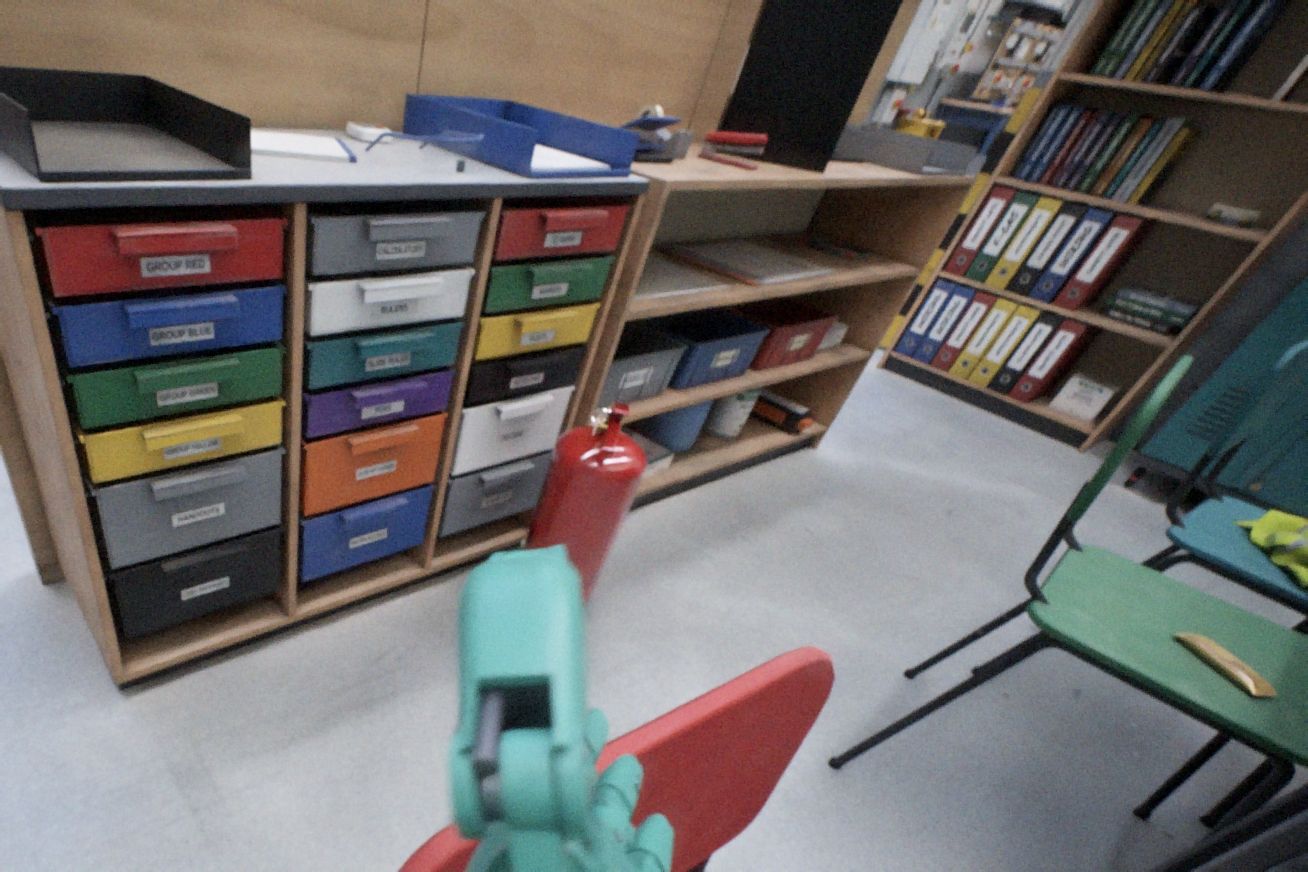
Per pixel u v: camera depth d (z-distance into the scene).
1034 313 2.729
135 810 1.135
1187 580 2.085
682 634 1.628
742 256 1.891
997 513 2.271
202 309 0.897
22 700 1.273
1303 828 0.762
